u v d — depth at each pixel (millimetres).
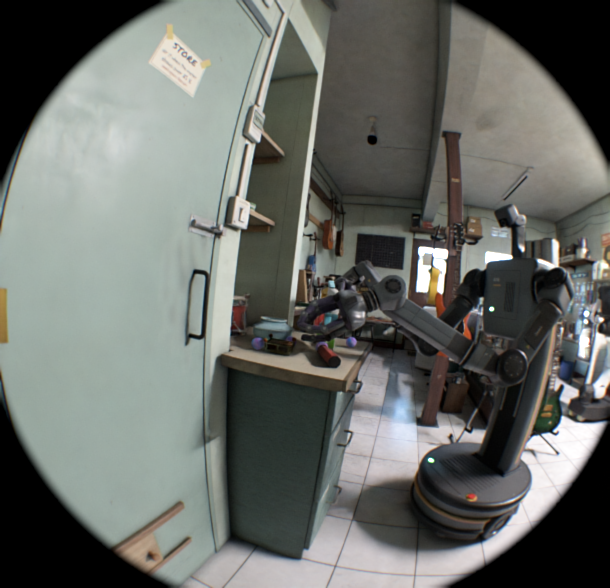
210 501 676
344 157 3828
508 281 893
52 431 261
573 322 3356
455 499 776
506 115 1901
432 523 806
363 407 2385
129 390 436
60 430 277
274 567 658
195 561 558
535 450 1359
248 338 960
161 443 510
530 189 3274
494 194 3935
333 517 993
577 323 3214
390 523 936
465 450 1146
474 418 2090
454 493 812
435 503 845
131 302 439
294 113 1178
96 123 291
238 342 879
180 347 576
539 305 695
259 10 572
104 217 359
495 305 955
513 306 860
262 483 752
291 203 1173
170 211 503
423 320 801
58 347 294
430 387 2030
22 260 227
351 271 1238
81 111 256
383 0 1034
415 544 774
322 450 699
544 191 3141
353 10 1185
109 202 362
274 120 1208
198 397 643
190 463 604
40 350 261
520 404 904
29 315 244
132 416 438
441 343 755
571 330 3392
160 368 518
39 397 250
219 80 535
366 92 2215
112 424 388
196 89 476
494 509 673
